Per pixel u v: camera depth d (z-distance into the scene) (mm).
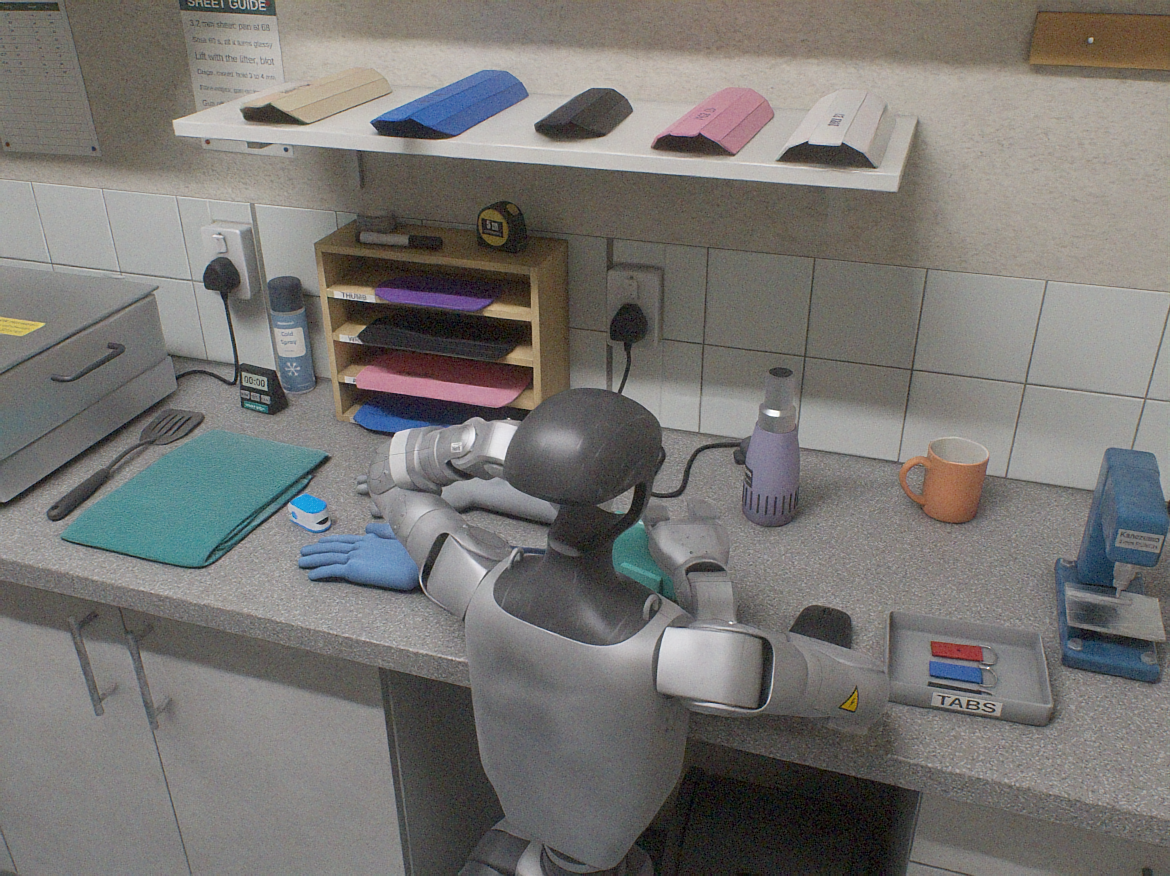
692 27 1438
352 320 1738
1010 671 1216
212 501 1523
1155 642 1262
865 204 1472
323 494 1570
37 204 1939
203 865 1700
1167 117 1309
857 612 1317
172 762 1597
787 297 1566
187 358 1997
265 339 1913
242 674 1450
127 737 1605
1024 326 1476
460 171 1644
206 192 1812
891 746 1121
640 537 1327
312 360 1859
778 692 951
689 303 1620
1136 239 1383
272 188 1766
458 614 1044
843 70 1402
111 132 1818
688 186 1540
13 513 1533
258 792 1562
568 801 1041
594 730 968
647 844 2143
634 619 954
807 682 974
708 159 1211
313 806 1535
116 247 1925
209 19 1659
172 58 1714
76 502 1540
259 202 1787
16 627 1567
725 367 1649
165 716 1550
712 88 1466
